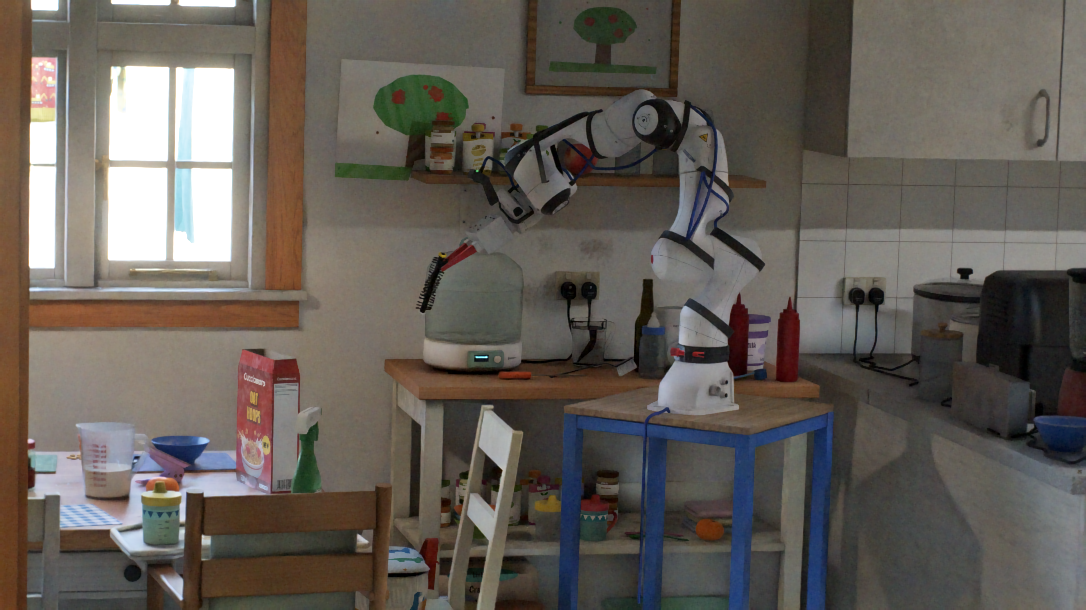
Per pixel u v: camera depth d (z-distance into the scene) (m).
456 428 6.923
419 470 6.914
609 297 6.975
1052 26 6.811
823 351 7.118
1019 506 5.695
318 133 6.751
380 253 6.824
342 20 6.731
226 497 4.727
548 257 6.925
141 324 6.691
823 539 6.205
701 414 5.973
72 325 6.652
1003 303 6.174
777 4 6.985
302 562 4.798
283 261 6.751
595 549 6.547
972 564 5.944
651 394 6.262
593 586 7.058
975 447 5.848
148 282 6.736
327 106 6.748
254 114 6.708
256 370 5.796
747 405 6.137
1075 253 7.249
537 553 6.515
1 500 3.053
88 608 6.349
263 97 6.708
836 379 6.725
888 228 7.119
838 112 6.784
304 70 6.707
